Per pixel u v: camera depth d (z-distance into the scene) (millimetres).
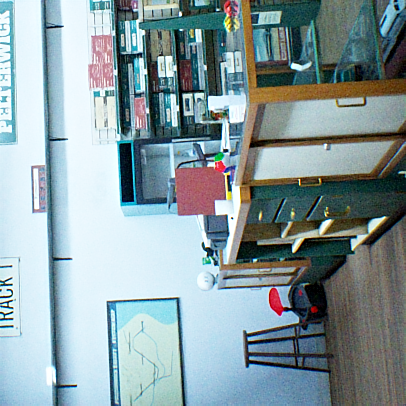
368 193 5049
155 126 10627
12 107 10859
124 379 10058
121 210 10487
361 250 7563
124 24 10674
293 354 9549
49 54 10975
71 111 10796
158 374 10042
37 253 10452
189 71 10666
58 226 10502
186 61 10696
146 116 10338
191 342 10098
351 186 5049
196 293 10213
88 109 10785
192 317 10158
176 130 10631
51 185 10616
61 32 11026
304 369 9755
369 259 7253
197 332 10117
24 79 10930
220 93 10688
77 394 10070
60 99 10839
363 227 6504
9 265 10442
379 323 7024
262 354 9611
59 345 10203
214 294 10195
